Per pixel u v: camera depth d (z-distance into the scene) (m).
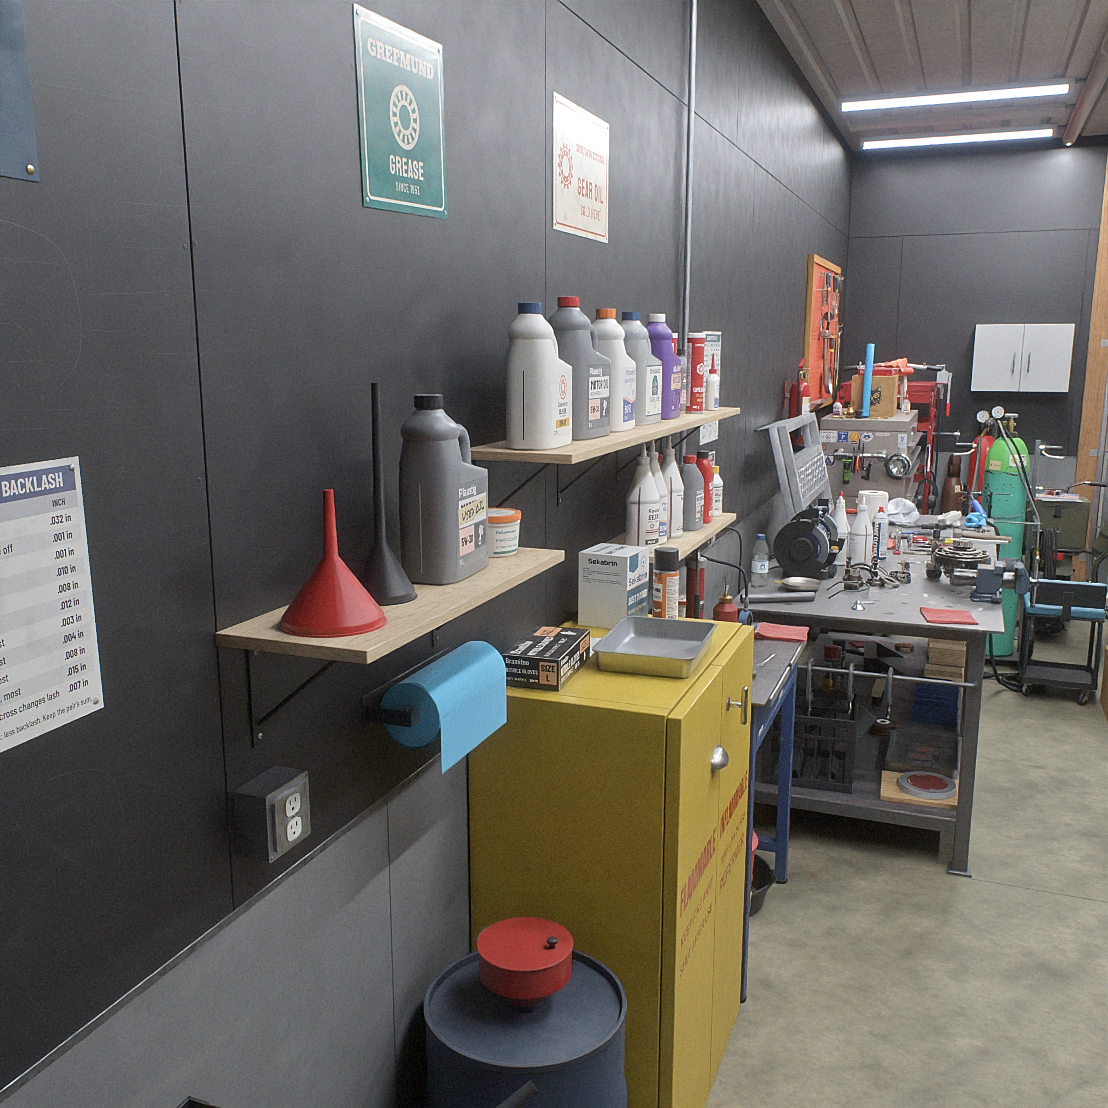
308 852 1.706
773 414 5.452
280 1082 1.680
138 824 1.339
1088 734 5.048
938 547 4.169
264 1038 1.630
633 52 2.936
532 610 2.535
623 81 2.875
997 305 7.621
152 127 1.277
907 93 5.930
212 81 1.369
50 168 1.143
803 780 3.944
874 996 3.027
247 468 1.490
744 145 4.344
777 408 5.552
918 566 4.481
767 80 4.682
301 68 1.541
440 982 2.096
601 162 2.754
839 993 3.040
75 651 1.220
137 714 1.323
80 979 1.268
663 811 2.096
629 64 2.912
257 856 1.519
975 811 4.218
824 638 5.946
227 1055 1.547
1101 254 7.294
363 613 1.454
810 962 3.191
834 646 4.934
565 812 2.176
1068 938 3.324
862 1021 2.916
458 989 2.079
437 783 2.124
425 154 1.893
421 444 1.691
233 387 1.449
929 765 4.138
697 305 3.812
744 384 4.702
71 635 1.212
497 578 1.781
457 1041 1.926
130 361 1.270
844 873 3.724
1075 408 7.560
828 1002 2.999
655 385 2.768
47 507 1.168
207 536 1.421
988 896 3.573
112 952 1.314
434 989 2.069
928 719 4.616
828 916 3.446
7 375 1.110
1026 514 6.383
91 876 1.272
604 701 2.133
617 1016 1.998
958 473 7.795
